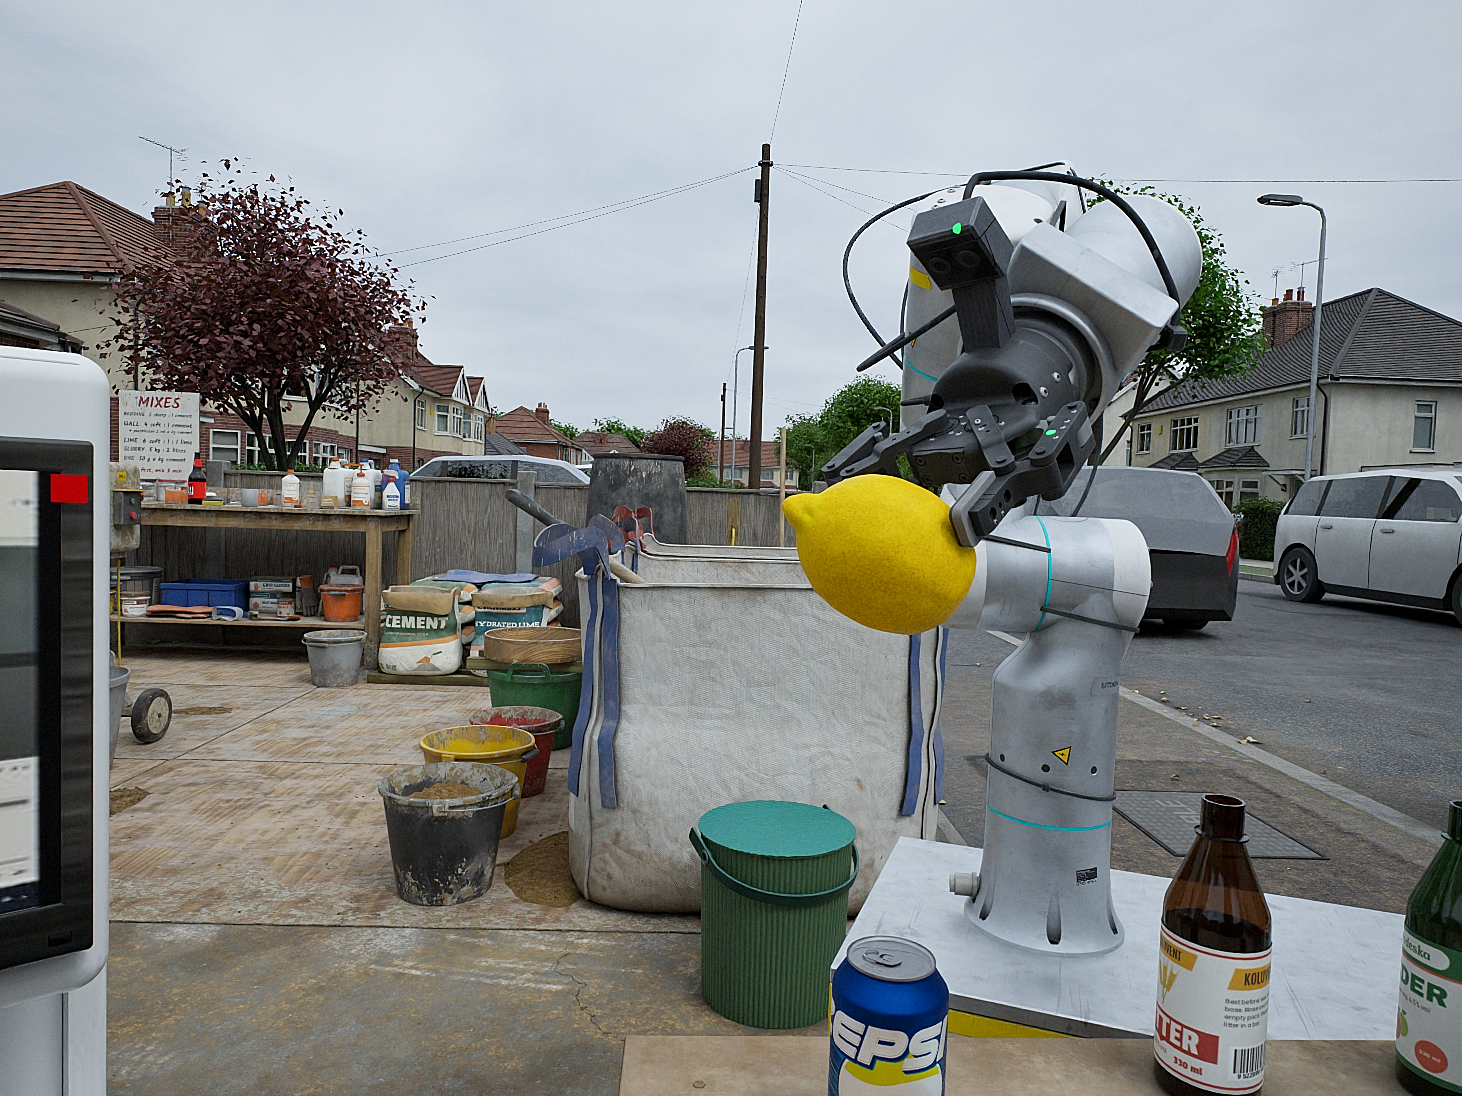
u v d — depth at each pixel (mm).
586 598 2253
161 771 3132
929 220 513
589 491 5170
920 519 441
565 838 2602
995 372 517
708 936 1807
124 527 3615
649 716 2160
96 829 620
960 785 3305
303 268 8614
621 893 2153
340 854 2481
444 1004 1787
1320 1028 792
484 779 2421
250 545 5643
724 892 1759
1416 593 9376
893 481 456
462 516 5677
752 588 2144
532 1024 1730
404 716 3998
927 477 518
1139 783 3408
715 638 2151
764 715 2157
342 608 5035
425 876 2175
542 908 2201
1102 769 920
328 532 5656
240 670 4850
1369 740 4197
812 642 2155
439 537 5677
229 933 2038
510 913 2169
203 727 3707
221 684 4501
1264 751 3917
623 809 2143
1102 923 923
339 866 2402
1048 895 916
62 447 569
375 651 4964
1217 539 7306
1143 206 634
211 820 2696
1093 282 531
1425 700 5182
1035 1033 808
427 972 1903
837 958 884
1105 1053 633
